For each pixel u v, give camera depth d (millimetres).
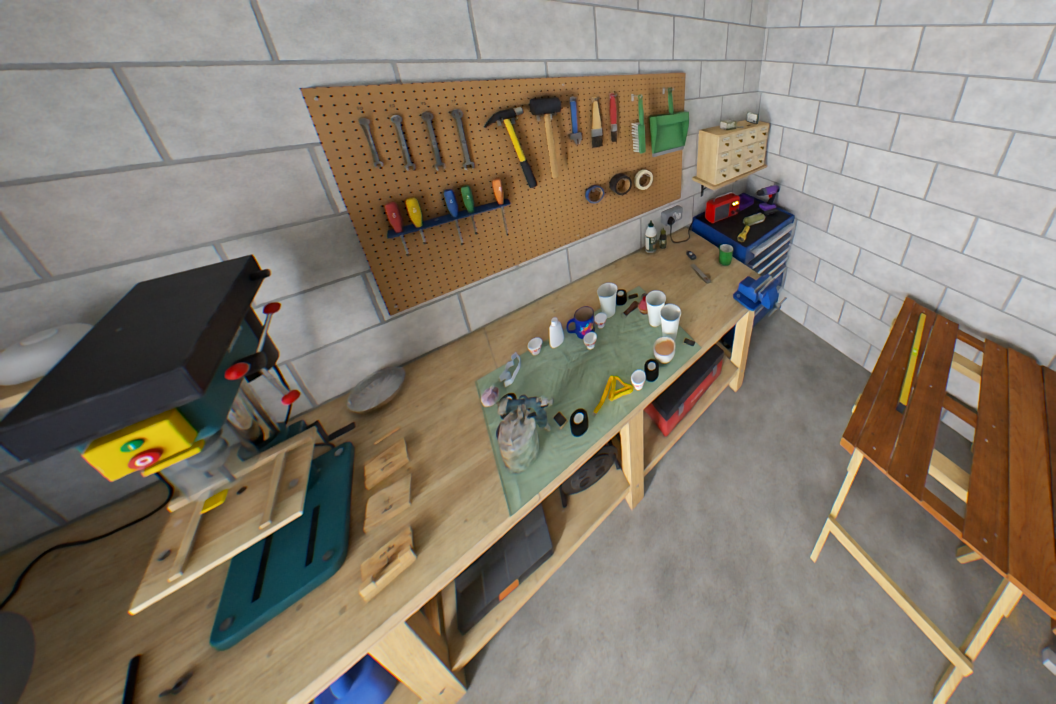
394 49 877
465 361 1144
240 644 562
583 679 974
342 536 693
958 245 1531
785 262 2378
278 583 620
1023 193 1315
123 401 426
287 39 739
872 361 2001
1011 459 987
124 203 642
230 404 550
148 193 660
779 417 1760
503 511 771
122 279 664
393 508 750
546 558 1085
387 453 855
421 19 899
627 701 939
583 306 1413
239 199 754
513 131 1114
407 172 957
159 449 458
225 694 511
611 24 1315
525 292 1388
